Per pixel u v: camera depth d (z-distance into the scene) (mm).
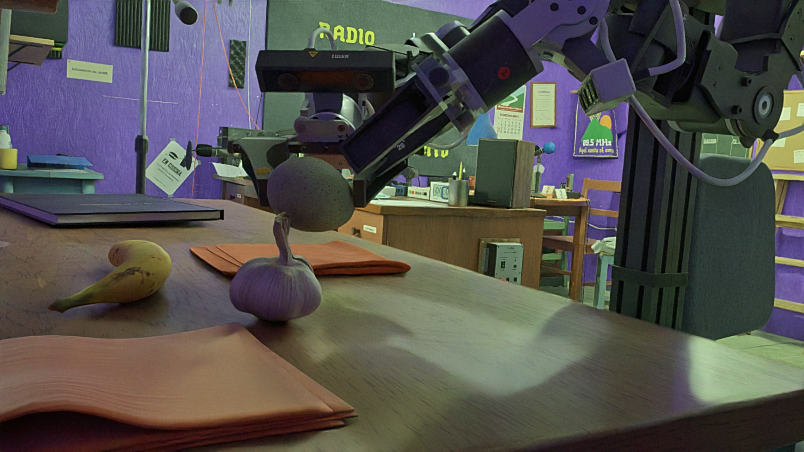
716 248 1273
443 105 474
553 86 5720
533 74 512
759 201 1391
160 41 4098
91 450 220
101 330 377
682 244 809
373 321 442
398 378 330
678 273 801
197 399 265
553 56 521
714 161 1259
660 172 774
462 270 684
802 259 4086
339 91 622
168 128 4205
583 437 276
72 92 3914
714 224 1264
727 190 1295
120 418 226
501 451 255
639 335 455
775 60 607
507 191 2633
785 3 607
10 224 796
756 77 583
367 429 265
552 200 3906
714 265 1270
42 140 3866
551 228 5226
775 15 609
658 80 567
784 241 4181
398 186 3090
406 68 729
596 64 499
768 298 1437
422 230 2457
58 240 697
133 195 1092
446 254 2523
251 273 407
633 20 527
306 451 241
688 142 785
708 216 1248
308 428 259
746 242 1357
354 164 500
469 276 650
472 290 577
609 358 392
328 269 600
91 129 3987
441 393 312
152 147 4171
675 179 781
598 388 336
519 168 2657
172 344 338
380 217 2387
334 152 621
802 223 4005
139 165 1574
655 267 781
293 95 4563
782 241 4191
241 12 4347
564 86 5800
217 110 4344
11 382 247
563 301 556
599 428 283
